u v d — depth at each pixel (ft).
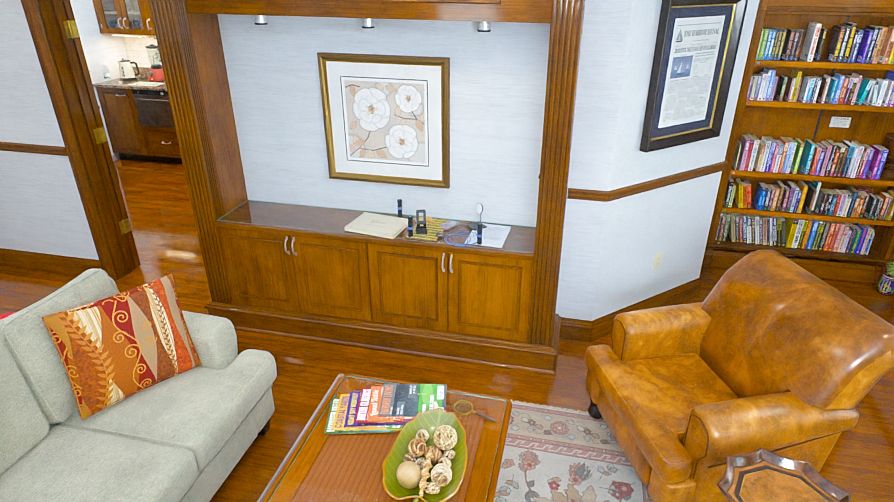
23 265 14.689
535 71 10.008
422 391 7.947
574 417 9.989
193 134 10.626
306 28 10.563
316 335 11.955
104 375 7.629
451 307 11.056
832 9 12.164
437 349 11.427
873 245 14.626
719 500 7.717
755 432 7.140
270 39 10.801
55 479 6.802
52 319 7.351
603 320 12.023
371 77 10.604
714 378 8.801
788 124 14.106
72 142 12.743
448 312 11.121
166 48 10.036
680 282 13.190
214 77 10.909
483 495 6.502
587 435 9.609
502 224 11.368
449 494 6.304
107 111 21.864
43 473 6.878
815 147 13.650
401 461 6.830
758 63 12.969
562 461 9.102
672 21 9.824
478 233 10.391
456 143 10.875
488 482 6.665
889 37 12.336
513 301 10.699
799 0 12.221
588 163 10.491
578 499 8.458
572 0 8.320
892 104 12.817
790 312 8.130
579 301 11.738
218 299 12.214
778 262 8.894
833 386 7.281
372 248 10.876
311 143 11.534
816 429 7.315
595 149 10.356
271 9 9.668
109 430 7.625
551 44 8.623
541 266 10.255
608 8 9.345
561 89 8.885
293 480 6.673
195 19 10.235
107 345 7.634
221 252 11.679
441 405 7.698
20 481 6.771
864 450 9.400
